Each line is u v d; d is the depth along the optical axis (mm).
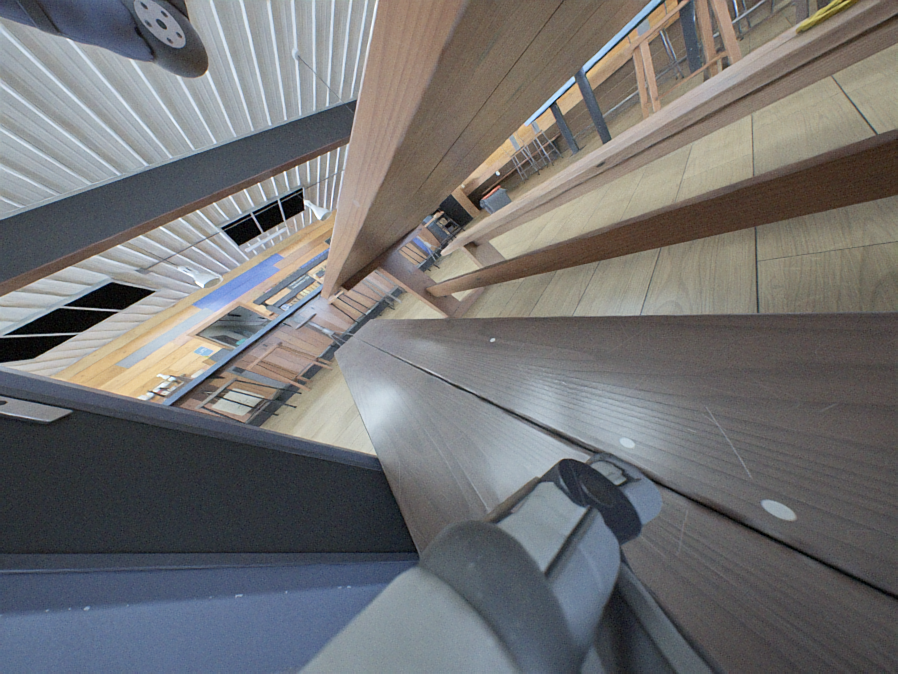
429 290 1176
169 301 4138
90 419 136
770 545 75
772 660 62
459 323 375
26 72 1246
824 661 59
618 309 641
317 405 1815
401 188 262
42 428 121
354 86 2953
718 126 536
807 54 367
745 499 84
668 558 84
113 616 89
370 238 422
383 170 183
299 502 165
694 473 96
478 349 277
